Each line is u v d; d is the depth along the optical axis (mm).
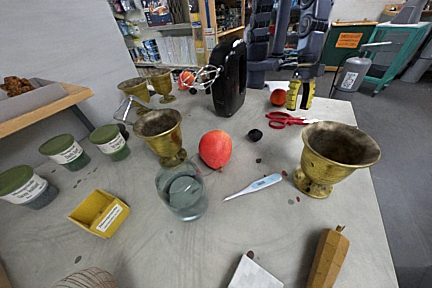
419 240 790
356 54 2385
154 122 316
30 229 254
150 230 238
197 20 1367
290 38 3042
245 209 251
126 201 281
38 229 253
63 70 380
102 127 344
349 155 224
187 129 435
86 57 416
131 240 229
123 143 354
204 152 289
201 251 211
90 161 372
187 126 446
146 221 250
